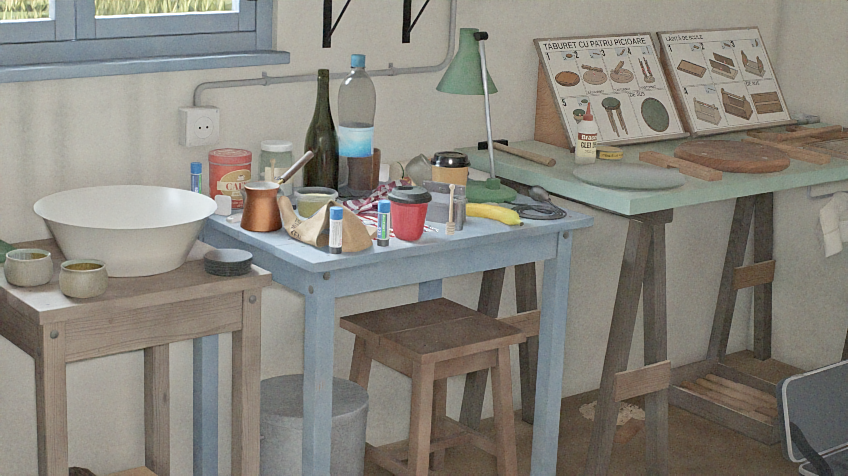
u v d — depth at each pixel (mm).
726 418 4155
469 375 3949
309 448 3077
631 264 3501
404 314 3560
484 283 3907
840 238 3860
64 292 2784
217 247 3286
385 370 3890
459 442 3624
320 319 2998
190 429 3547
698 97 4156
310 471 3085
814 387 3843
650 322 3603
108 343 2830
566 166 3667
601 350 4401
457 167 3324
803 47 4514
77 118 3179
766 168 3683
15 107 3085
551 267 3404
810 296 4613
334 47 3555
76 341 2786
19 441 3268
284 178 3195
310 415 3057
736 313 4768
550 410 3487
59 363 2769
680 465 3892
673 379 4398
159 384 3386
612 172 3544
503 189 3509
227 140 3428
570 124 3837
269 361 3648
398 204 3073
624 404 4293
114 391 3391
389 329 3445
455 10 3736
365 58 3359
